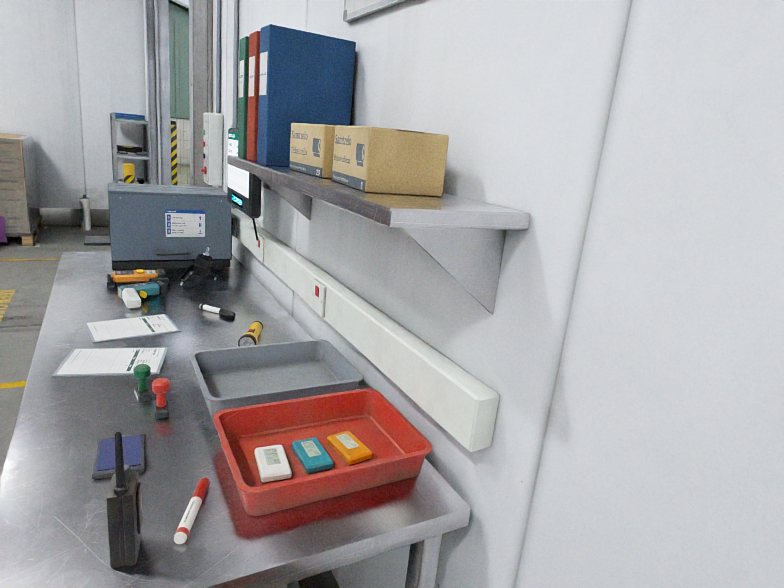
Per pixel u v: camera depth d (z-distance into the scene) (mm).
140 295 1740
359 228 1299
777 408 497
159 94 5451
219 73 2650
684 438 580
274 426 1051
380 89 1168
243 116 1362
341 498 883
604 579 686
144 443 960
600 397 678
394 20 1100
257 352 1318
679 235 575
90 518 784
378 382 1245
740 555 533
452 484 988
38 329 3682
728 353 535
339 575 1528
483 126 860
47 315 1534
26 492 824
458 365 953
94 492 839
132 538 695
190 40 2827
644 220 611
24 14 6218
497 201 838
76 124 6764
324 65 1212
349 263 1362
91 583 676
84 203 6769
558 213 726
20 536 739
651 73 595
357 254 1316
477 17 861
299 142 1088
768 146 494
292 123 1117
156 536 763
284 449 996
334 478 863
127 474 704
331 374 1329
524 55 770
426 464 1001
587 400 697
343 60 1231
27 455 912
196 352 1245
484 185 865
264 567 728
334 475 849
